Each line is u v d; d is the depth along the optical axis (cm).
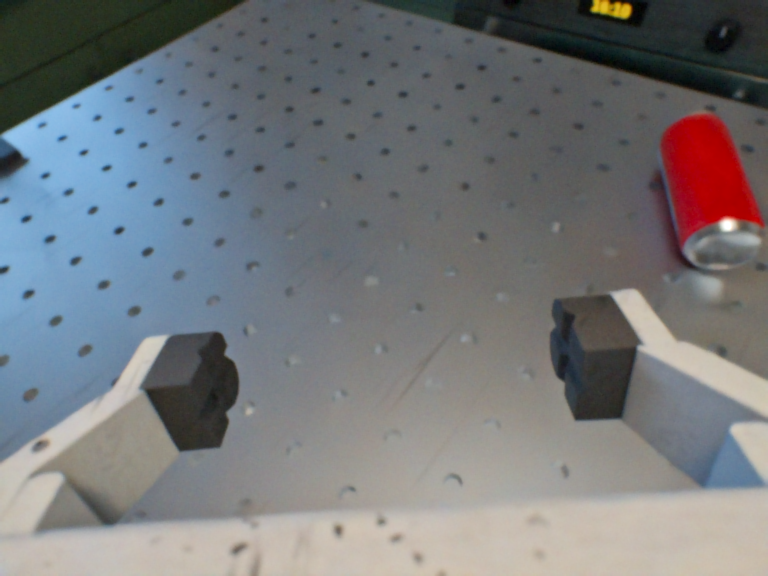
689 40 76.8
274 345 40.8
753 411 6.5
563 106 56.7
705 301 39.7
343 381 38.2
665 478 32.1
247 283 45.0
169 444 9.3
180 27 123.6
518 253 44.3
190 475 34.9
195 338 9.7
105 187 55.2
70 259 48.9
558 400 35.8
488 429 36.2
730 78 76.8
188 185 54.2
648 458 32.9
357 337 40.5
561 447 33.8
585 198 48.4
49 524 6.7
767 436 6.1
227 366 10.4
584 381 8.4
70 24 104.7
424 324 40.7
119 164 57.5
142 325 43.2
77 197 54.6
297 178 53.3
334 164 54.2
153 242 49.3
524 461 33.5
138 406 8.6
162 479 34.9
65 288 46.6
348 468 34.2
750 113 53.0
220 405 9.7
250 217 50.3
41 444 7.6
